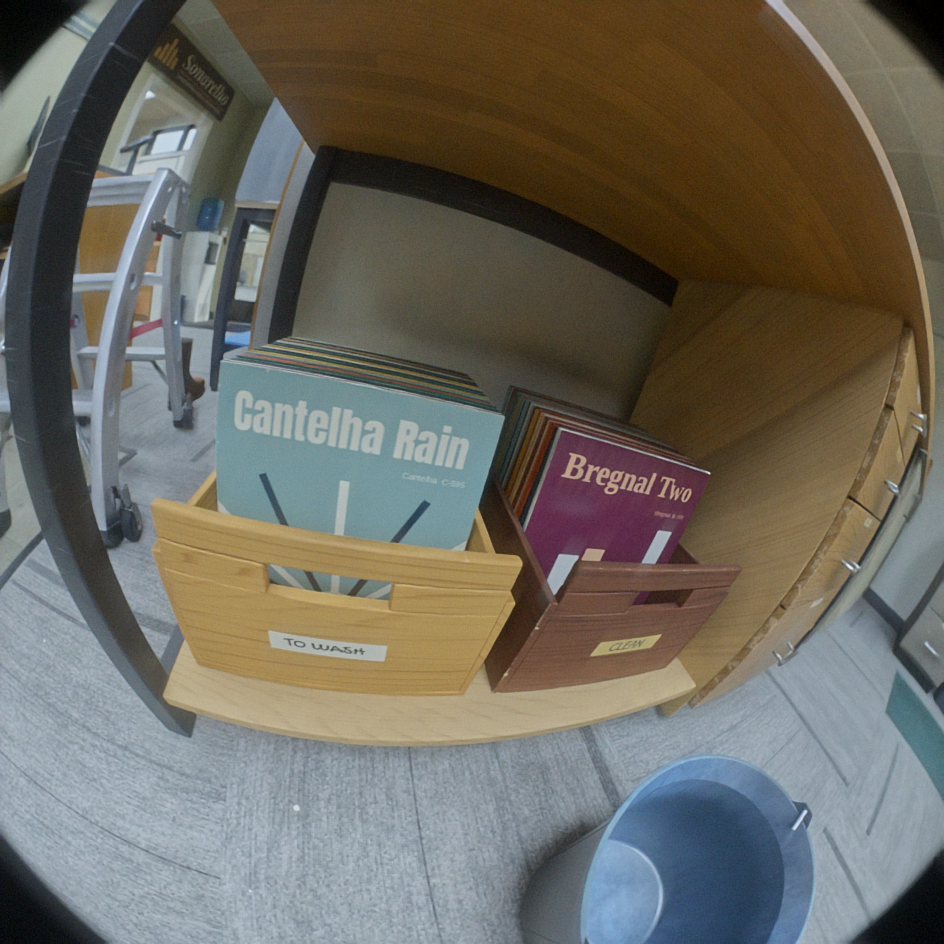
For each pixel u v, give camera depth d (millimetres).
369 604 277
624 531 488
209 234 2199
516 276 689
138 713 225
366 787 302
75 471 122
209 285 2591
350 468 351
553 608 323
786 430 403
